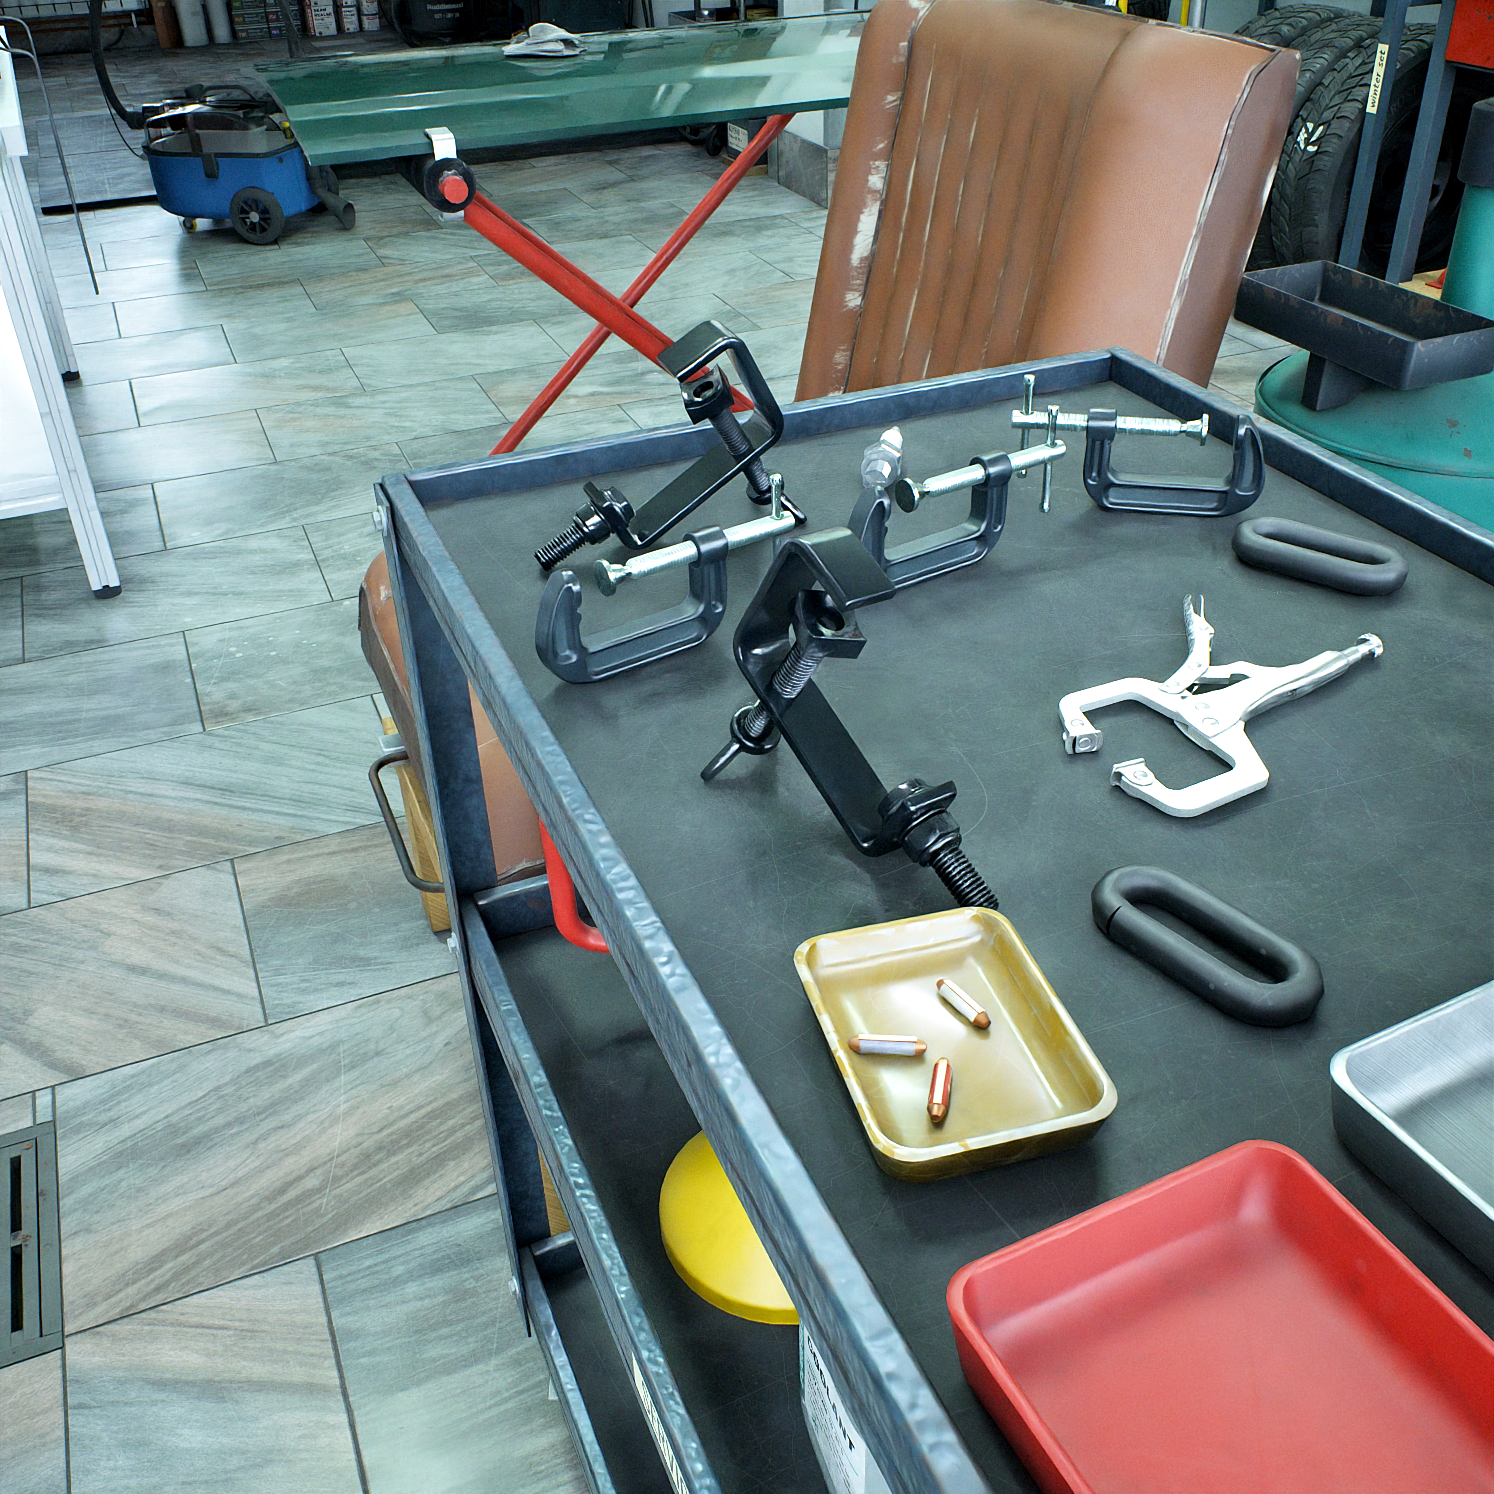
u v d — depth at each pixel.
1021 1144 0.426
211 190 4.553
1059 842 0.569
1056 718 0.642
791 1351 0.751
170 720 2.285
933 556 0.751
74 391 3.533
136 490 3.030
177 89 6.958
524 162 5.478
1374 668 0.671
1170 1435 0.362
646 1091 0.901
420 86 1.863
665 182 5.160
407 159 1.798
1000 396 0.961
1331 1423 0.364
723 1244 0.774
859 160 1.511
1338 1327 0.386
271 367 3.642
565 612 0.651
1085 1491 0.325
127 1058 1.682
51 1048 1.698
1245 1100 0.458
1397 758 0.611
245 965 1.808
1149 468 0.864
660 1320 0.768
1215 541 0.782
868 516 0.710
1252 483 0.792
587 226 4.690
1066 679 0.669
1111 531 0.796
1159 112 1.138
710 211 2.546
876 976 0.500
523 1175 1.168
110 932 1.867
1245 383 3.385
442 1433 1.292
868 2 4.520
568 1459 1.270
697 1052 0.458
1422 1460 0.355
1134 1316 0.390
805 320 3.846
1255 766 0.595
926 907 0.539
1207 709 0.627
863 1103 0.434
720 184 2.534
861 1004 0.491
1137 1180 0.434
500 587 0.759
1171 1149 0.443
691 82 1.914
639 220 4.737
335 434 3.261
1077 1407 0.369
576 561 0.781
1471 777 0.598
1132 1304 0.393
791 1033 0.487
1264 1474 0.354
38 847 2.020
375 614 1.538
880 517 0.714
